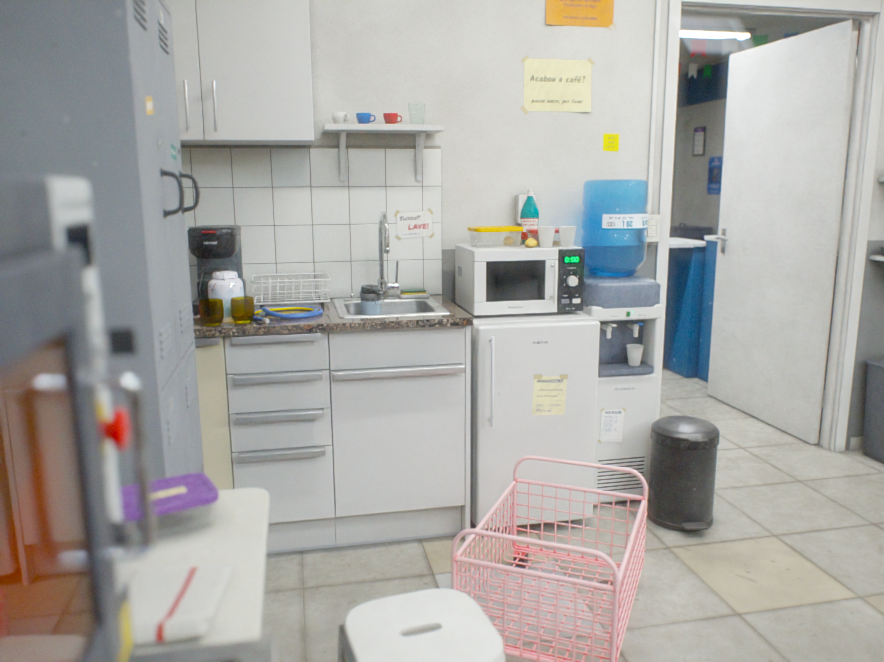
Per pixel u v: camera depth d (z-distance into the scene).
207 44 2.500
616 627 1.885
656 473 2.904
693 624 2.258
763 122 4.060
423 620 1.516
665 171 3.232
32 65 1.309
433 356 2.629
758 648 2.137
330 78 2.888
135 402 0.607
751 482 3.341
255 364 2.506
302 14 2.542
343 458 2.635
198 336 2.411
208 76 2.520
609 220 2.910
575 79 3.081
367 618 1.524
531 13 2.995
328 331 2.495
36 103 1.322
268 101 2.575
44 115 1.329
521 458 2.550
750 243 4.228
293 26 2.544
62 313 0.544
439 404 2.669
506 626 2.131
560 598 2.278
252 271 2.964
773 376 4.085
